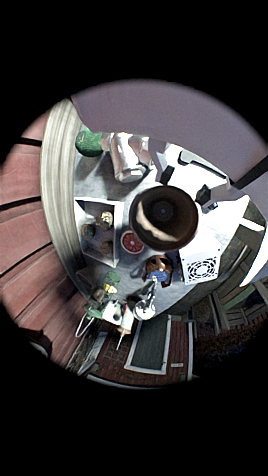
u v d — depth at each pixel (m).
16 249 0.097
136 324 1.991
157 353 1.151
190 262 0.178
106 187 0.215
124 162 0.123
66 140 0.122
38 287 0.161
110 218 0.212
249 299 0.658
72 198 0.250
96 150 0.139
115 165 0.132
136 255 0.291
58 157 0.133
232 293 0.865
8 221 0.070
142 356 1.064
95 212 0.256
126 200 0.219
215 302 1.123
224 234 0.183
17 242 0.101
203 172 0.141
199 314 1.369
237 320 0.608
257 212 0.573
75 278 0.347
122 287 0.427
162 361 0.909
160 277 0.234
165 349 1.247
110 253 0.252
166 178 0.069
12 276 0.079
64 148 0.133
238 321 0.581
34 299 0.139
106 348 1.130
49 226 0.189
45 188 0.141
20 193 0.085
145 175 0.180
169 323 2.057
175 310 2.114
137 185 0.195
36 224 0.156
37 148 0.076
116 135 0.101
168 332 1.763
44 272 0.195
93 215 0.263
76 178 0.221
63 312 0.265
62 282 0.285
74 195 0.252
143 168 0.141
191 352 1.022
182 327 1.896
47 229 0.200
